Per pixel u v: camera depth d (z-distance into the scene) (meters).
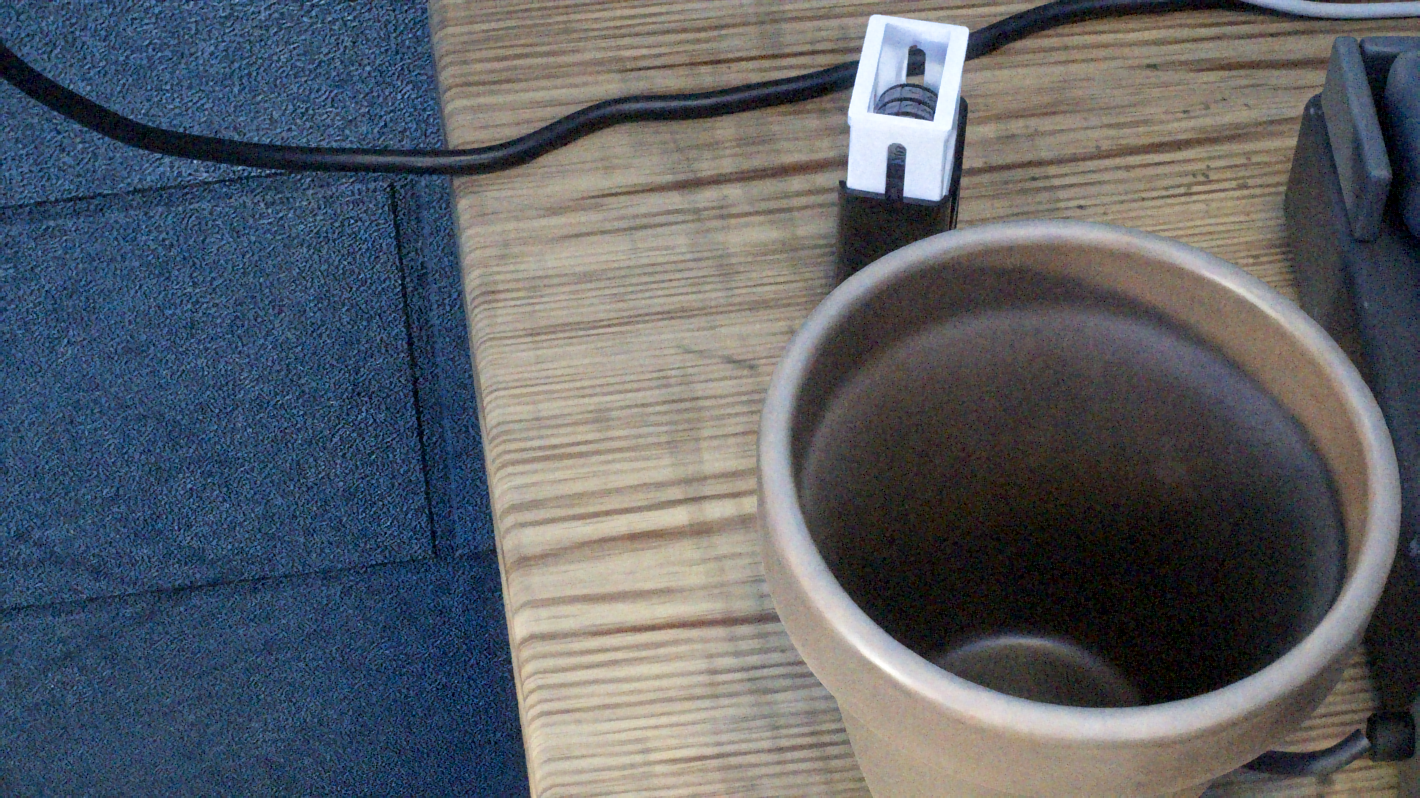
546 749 0.555
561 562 0.585
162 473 0.945
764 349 0.624
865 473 0.515
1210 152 0.665
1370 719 0.532
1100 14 0.694
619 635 0.573
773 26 0.694
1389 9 0.695
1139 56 0.688
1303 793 0.547
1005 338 0.519
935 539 0.541
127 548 0.973
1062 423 0.529
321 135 0.836
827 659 0.459
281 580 1.001
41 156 0.824
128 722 1.054
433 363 0.923
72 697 1.036
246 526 0.974
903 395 0.516
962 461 0.532
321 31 0.804
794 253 0.643
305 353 0.910
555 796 0.548
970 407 0.525
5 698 1.031
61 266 0.861
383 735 1.087
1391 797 0.546
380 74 0.821
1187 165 0.662
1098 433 0.529
